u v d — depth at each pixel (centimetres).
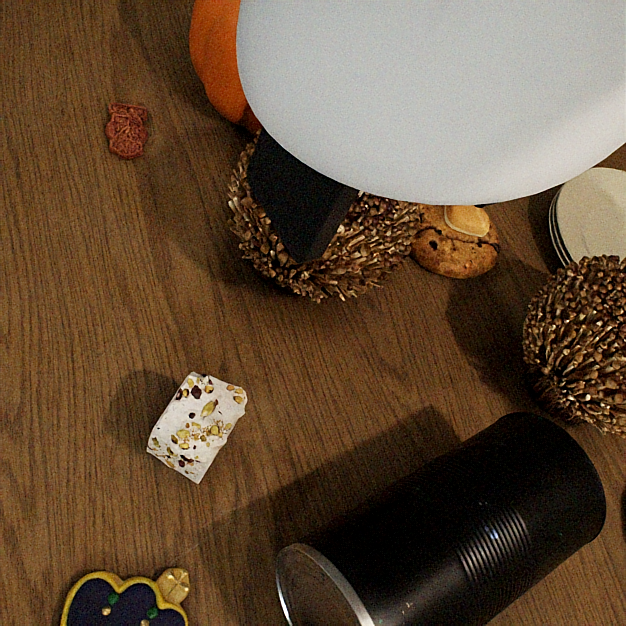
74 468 47.5
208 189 63.6
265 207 12.5
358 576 39.7
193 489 49.3
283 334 58.2
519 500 45.2
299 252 12.0
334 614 40.9
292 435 53.8
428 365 61.2
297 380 56.4
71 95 64.2
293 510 50.8
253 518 49.6
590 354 55.8
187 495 49.0
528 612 52.4
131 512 47.2
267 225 51.0
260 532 49.2
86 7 70.7
